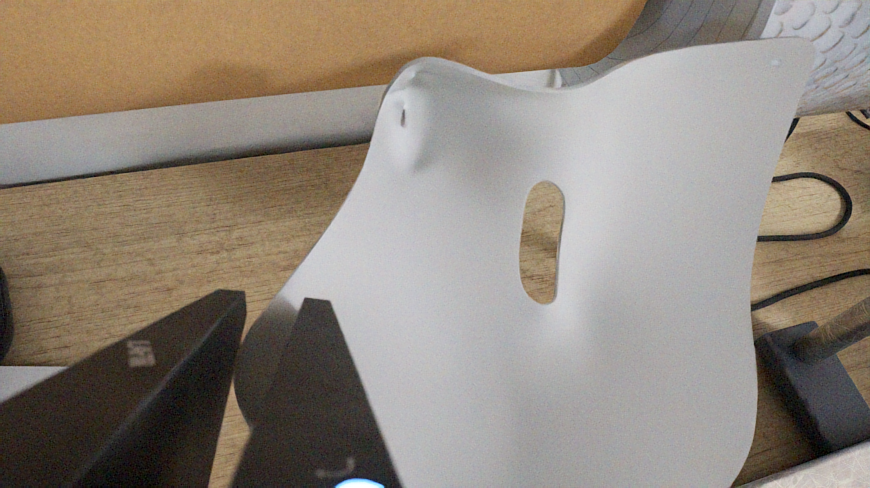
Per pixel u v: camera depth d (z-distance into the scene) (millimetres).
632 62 181
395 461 153
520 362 184
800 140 712
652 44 269
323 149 604
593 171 195
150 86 206
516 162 180
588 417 175
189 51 194
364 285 174
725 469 168
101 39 182
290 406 82
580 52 251
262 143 606
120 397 78
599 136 192
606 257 202
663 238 204
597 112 188
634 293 199
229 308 130
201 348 107
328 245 170
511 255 188
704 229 203
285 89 232
